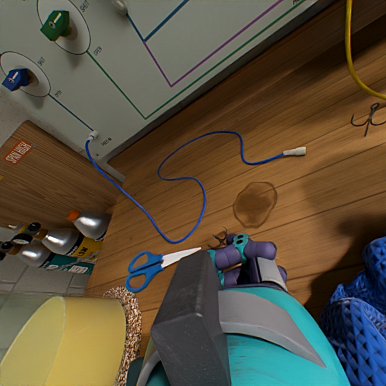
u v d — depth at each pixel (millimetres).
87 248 557
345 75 242
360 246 124
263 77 329
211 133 355
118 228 332
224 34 206
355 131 181
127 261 257
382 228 123
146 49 207
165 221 265
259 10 193
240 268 113
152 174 398
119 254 279
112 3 175
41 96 232
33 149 383
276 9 194
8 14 172
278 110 279
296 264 139
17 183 454
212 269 58
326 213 149
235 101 359
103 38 195
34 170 428
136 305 196
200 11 188
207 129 382
